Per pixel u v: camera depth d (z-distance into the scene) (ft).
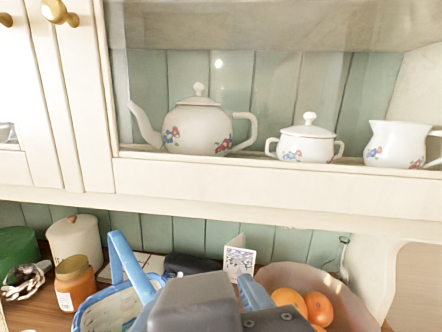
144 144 1.628
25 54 0.709
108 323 1.200
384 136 0.973
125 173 0.813
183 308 0.173
